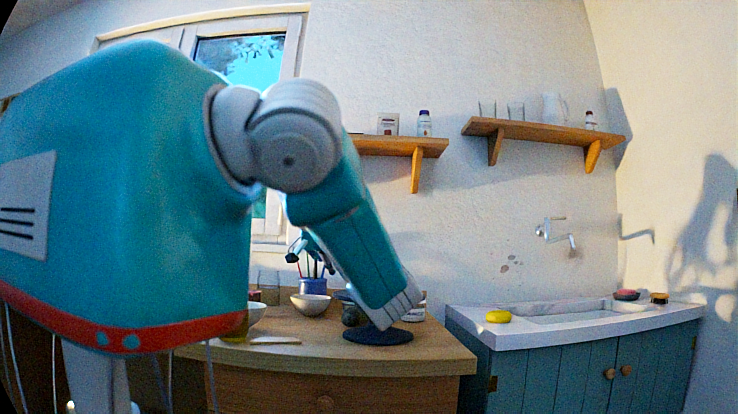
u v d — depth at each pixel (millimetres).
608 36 1457
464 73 1518
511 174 1478
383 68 1500
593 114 1537
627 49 1322
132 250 240
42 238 230
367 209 424
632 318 856
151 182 259
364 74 1493
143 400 1246
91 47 1457
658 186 1196
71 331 219
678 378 852
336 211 392
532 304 1306
